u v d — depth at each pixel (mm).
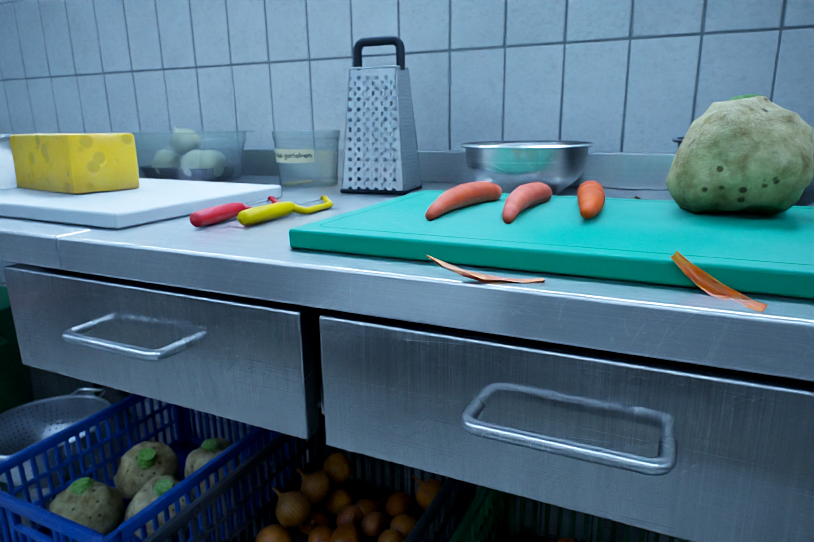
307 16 1178
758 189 549
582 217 601
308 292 514
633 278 437
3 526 1031
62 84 1534
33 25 1527
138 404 1724
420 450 500
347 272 491
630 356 417
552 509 1206
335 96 1192
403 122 942
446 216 620
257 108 1283
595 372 416
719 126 554
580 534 1191
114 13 1396
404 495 1189
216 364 585
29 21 1530
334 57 1174
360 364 506
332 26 1157
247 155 1298
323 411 594
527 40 1004
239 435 1566
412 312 473
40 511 963
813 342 354
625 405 413
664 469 375
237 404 585
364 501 1174
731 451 389
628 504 430
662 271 427
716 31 884
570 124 1007
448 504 1035
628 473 424
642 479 420
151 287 608
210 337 579
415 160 992
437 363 472
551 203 698
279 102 1254
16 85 1615
